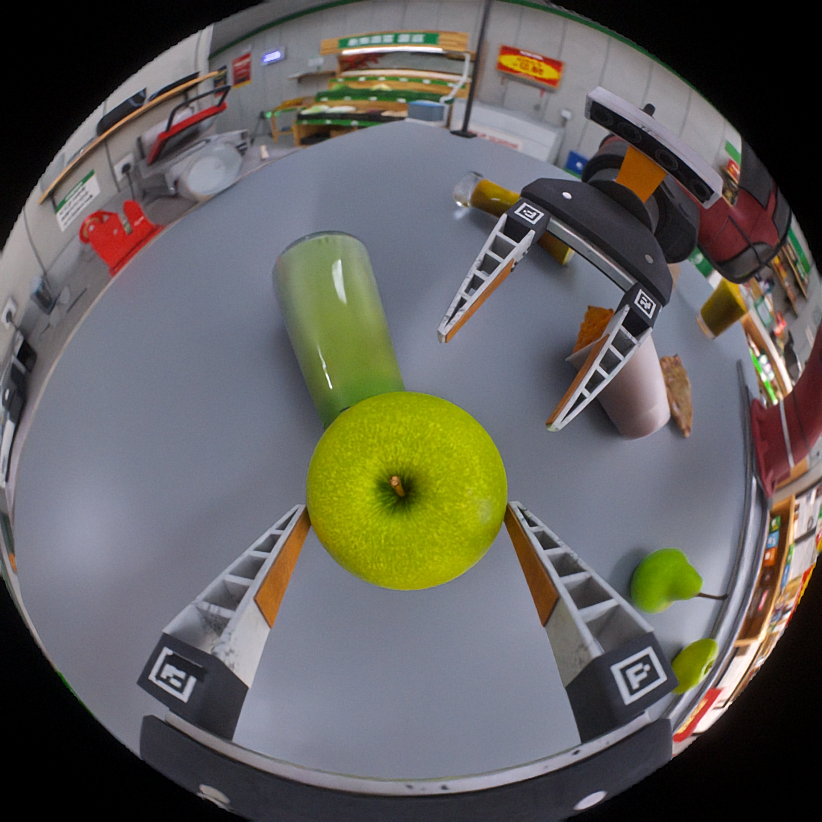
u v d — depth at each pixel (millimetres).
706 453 250
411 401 104
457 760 118
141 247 386
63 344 287
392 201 367
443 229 343
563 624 56
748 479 233
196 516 194
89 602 123
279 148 582
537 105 1371
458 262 317
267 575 73
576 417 251
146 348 249
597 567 199
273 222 338
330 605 181
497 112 1388
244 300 277
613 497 224
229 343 256
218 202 375
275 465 217
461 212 367
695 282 434
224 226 338
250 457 217
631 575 195
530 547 85
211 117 380
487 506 91
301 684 150
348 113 1766
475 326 280
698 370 304
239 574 75
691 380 293
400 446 94
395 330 271
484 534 91
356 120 1830
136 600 149
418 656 169
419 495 95
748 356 377
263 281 289
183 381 237
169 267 303
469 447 95
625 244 117
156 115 266
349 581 189
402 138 524
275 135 2494
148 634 137
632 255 116
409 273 303
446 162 457
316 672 156
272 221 339
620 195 115
